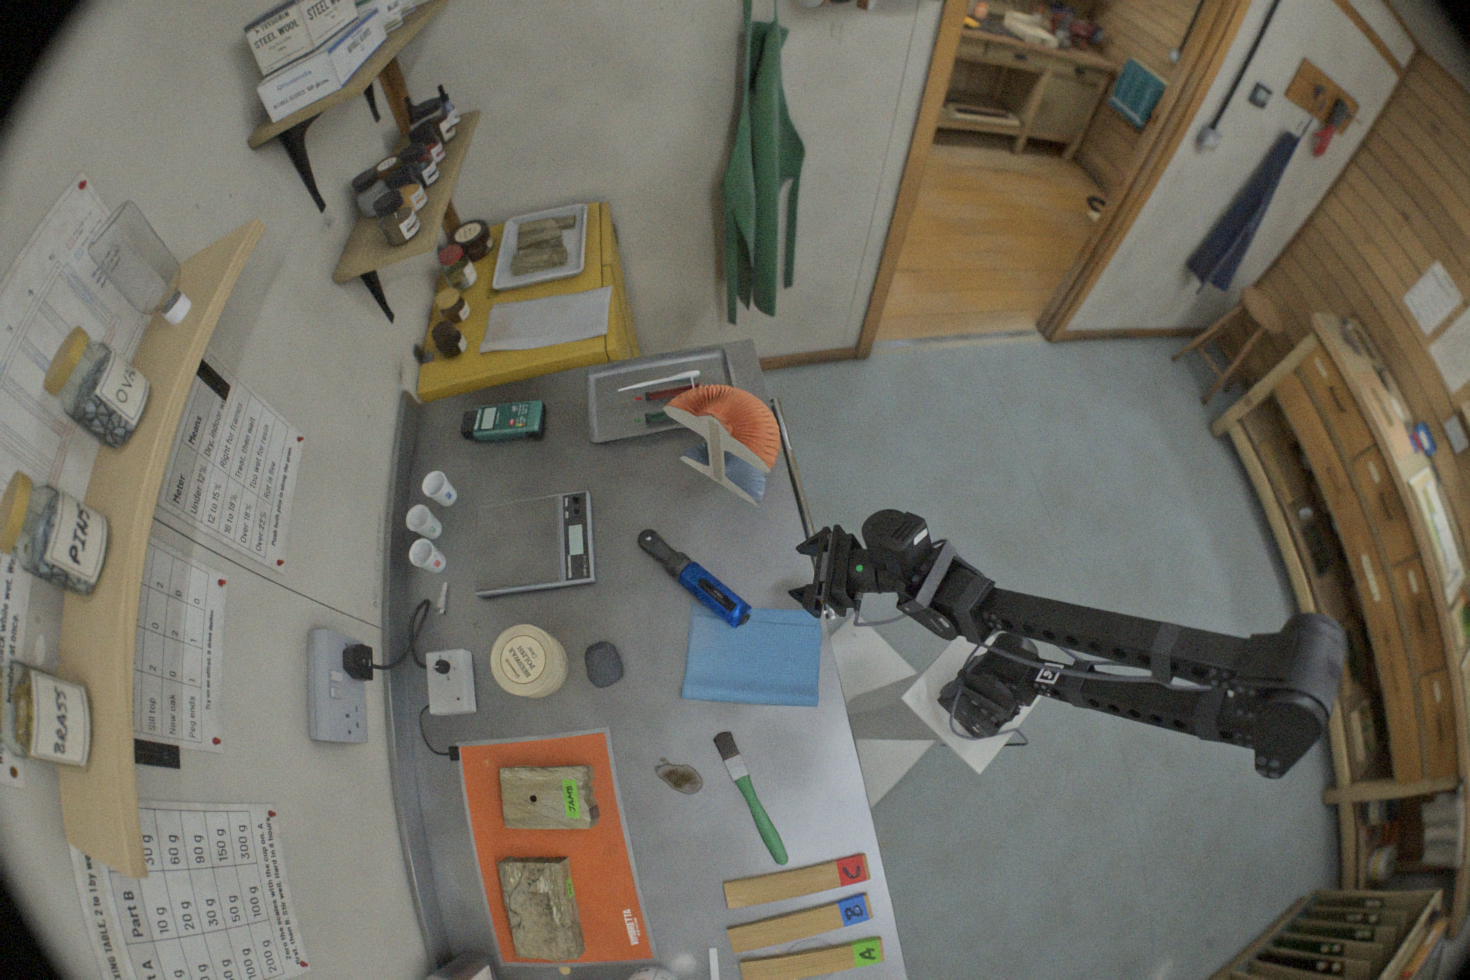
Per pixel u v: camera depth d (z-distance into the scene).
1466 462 0.893
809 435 2.015
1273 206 1.462
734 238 1.331
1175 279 1.942
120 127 0.174
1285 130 1.070
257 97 0.393
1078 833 1.426
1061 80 2.448
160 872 0.188
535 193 1.197
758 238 1.353
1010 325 2.309
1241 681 0.280
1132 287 1.979
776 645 0.814
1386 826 1.040
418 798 0.678
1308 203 1.408
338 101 0.429
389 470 0.855
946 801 1.494
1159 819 1.421
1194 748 1.524
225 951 0.211
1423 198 0.776
